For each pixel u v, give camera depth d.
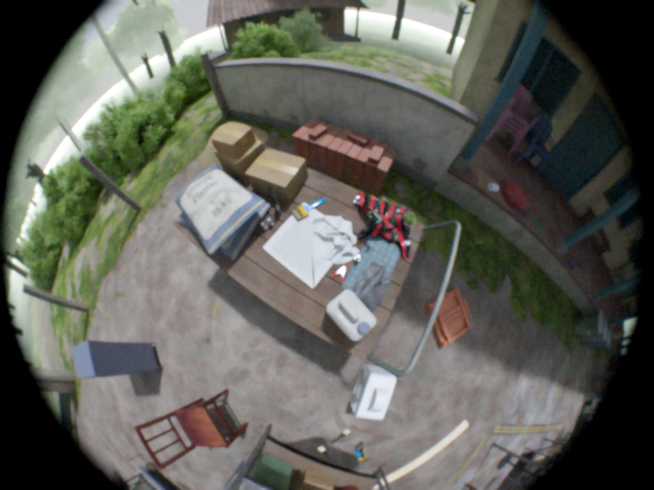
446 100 1.207
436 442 0.964
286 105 2.140
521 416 0.812
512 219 1.580
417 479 0.744
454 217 1.957
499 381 1.147
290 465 0.830
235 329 1.507
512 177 1.756
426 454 0.894
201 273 1.709
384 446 1.022
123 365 0.792
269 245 1.036
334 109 1.894
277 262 0.998
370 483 0.721
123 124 1.815
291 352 1.442
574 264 1.198
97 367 0.509
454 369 1.302
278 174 1.034
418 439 1.017
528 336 1.297
